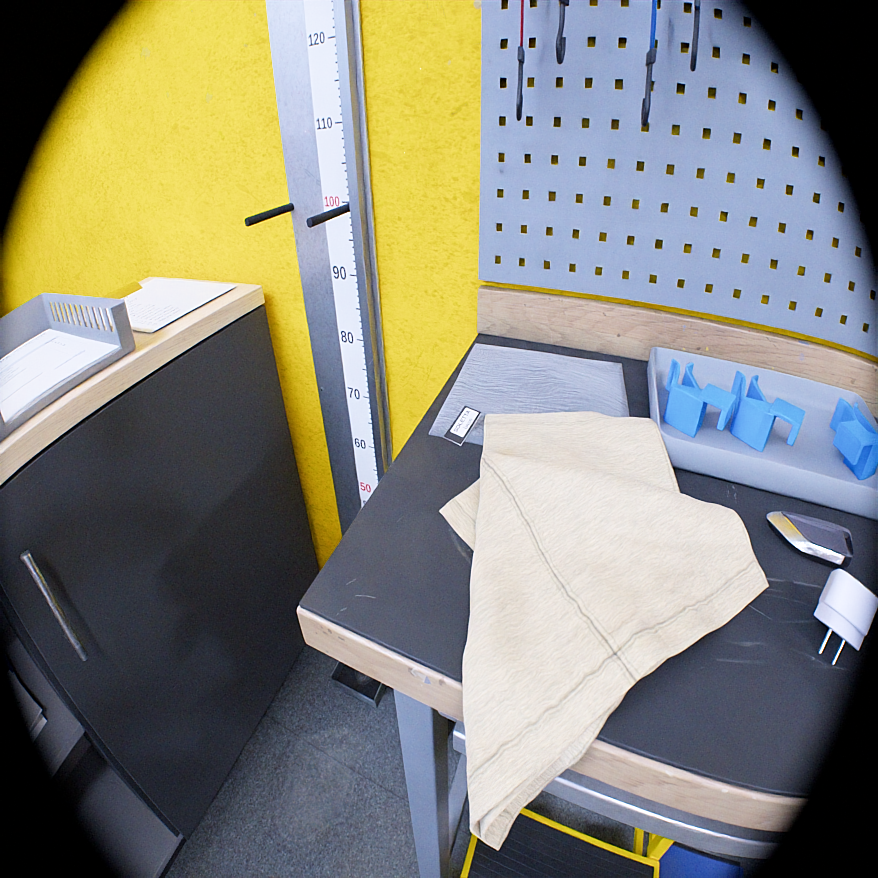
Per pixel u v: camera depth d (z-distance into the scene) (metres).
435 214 0.646
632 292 0.565
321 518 1.113
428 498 0.399
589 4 0.441
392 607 0.313
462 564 0.341
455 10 0.512
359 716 1.112
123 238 0.974
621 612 0.276
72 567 0.541
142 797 0.708
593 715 0.239
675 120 0.458
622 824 0.893
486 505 0.348
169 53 0.698
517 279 0.623
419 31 0.540
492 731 0.248
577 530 0.333
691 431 0.447
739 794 0.211
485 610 0.285
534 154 0.541
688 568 0.308
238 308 0.777
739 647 0.273
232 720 0.916
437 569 0.338
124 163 0.865
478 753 0.243
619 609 0.278
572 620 0.283
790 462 0.411
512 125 0.536
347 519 1.055
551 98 0.504
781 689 0.246
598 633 0.270
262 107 0.680
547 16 0.464
